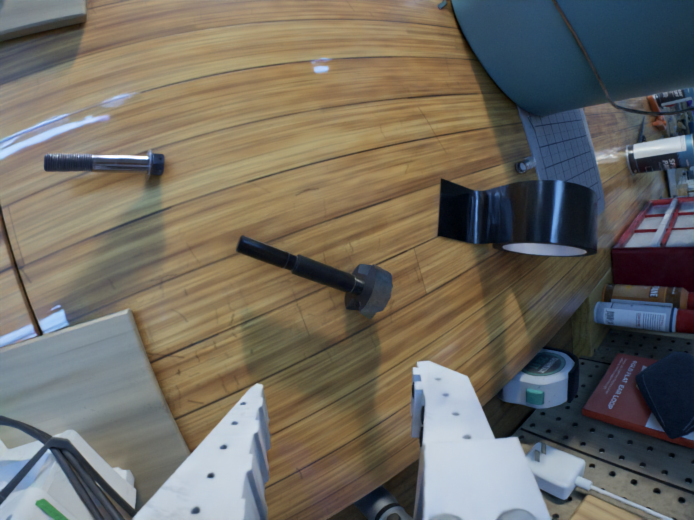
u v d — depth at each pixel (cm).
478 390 29.0
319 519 21.5
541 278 33.8
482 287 28.8
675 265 35.3
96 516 7.8
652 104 71.9
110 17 14.6
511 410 37.7
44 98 13.3
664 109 89.9
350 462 22.7
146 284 16.7
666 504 17.3
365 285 20.4
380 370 23.8
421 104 25.5
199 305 18.1
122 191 16.0
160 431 16.0
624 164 51.7
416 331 25.3
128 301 16.2
